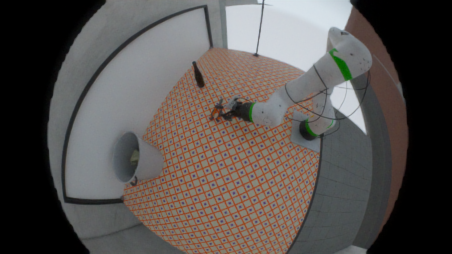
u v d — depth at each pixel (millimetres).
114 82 312
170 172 574
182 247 396
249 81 790
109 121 361
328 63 187
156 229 433
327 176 1261
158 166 526
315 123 469
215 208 500
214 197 522
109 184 383
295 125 634
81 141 179
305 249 809
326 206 1072
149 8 237
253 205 497
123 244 326
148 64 480
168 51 571
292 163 563
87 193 175
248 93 746
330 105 396
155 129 680
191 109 718
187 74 864
